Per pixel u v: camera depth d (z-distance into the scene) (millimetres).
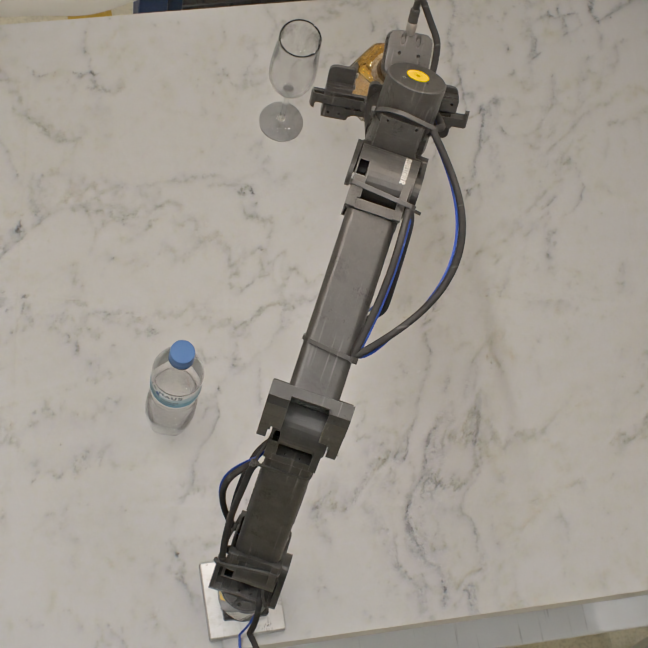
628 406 2269
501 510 2198
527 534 2192
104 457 2159
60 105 2319
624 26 2472
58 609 2086
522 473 2219
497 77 2417
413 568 2158
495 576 2167
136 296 2238
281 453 1825
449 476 2206
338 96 1927
